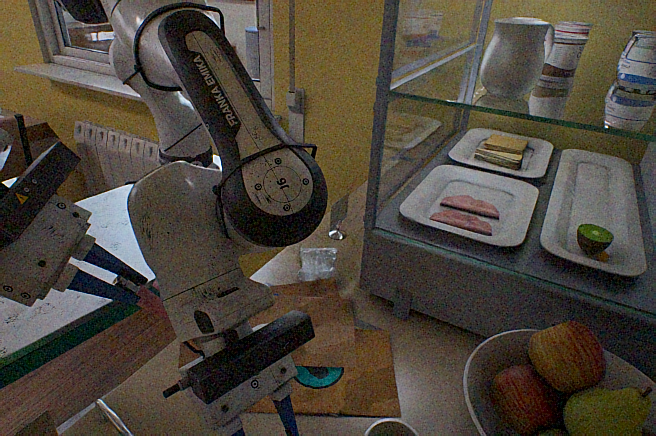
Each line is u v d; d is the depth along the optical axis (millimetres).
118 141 1936
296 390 592
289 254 879
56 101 2238
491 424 533
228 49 425
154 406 566
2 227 337
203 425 546
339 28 1325
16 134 1671
